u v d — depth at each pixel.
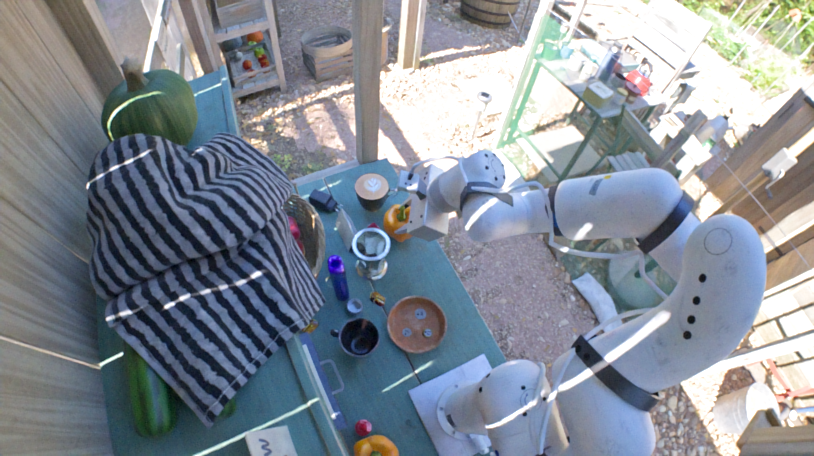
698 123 0.911
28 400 0.164
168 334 0.261
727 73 3.811
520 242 1.841
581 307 1.665
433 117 2.327
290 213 0.816
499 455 0.352
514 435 0.342
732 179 1.983
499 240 1.840
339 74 2.520
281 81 2.308
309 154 2.082
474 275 1.724
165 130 0.366
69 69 0.338
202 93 0.494
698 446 1.247
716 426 1.277
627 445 0.254
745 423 1.089
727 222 0.223
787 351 0.759
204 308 0.277
